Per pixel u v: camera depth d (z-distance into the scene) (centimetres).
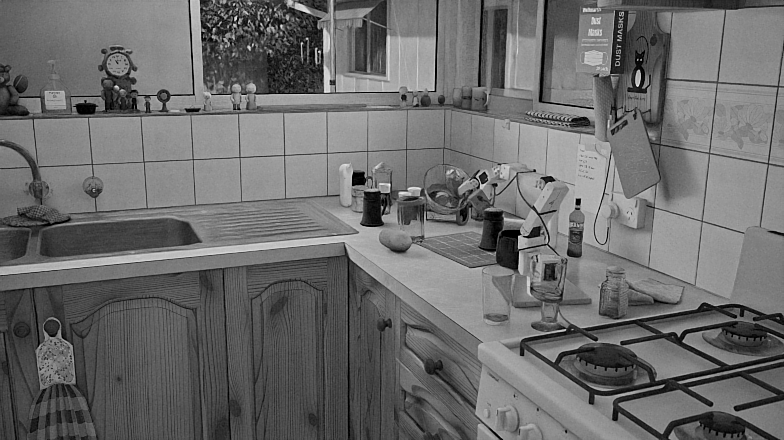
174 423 200.7
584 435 103.9
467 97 271.1
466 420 151.0
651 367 123.5
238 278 199.0
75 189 234.3
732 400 113.0
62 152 230.5
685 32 168.8
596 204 202.6
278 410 212.3
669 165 176.7
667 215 178.6
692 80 168.3
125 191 240.5
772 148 150.2
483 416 130.8
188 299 194.9
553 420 112.5
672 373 122.1
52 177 230.9
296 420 215.3
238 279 199.1
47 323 179.2
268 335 206.1
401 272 180.1
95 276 182.5
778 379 120.4
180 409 200.5
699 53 165.6
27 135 225.6
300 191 264.2
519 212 238.7
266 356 207.2
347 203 250.4
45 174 229.9
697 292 168.4
